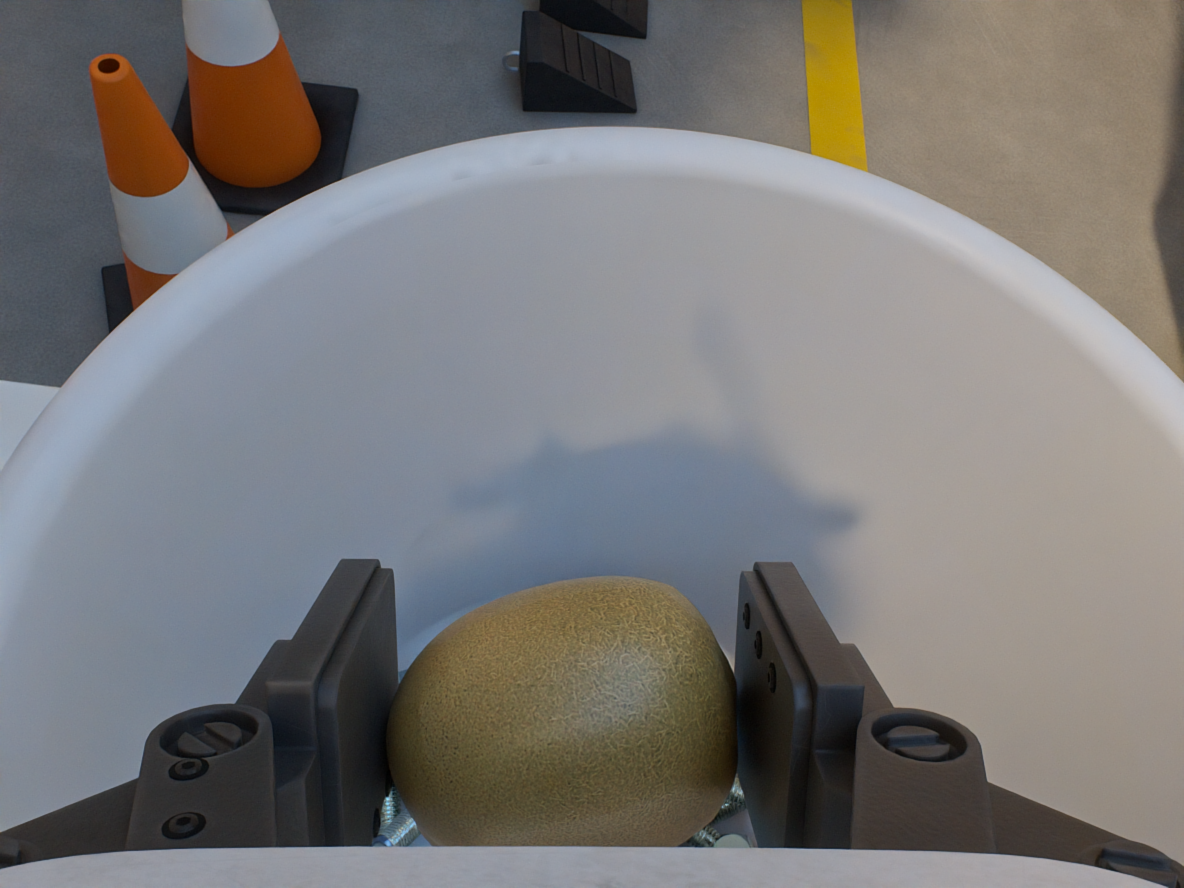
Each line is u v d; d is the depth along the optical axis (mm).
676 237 281
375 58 1770
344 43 1777
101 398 214
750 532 399
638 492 402
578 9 1812
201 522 262
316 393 278
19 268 1508
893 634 368
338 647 118
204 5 1351
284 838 104
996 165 1821
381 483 340
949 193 1779
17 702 197
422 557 406
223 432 253
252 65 1435
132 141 1105
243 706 107
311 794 107
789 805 113
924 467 314
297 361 262
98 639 227
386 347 285
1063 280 256
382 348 284
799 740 111
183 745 101
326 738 110
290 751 109
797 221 271
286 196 1597
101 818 97
